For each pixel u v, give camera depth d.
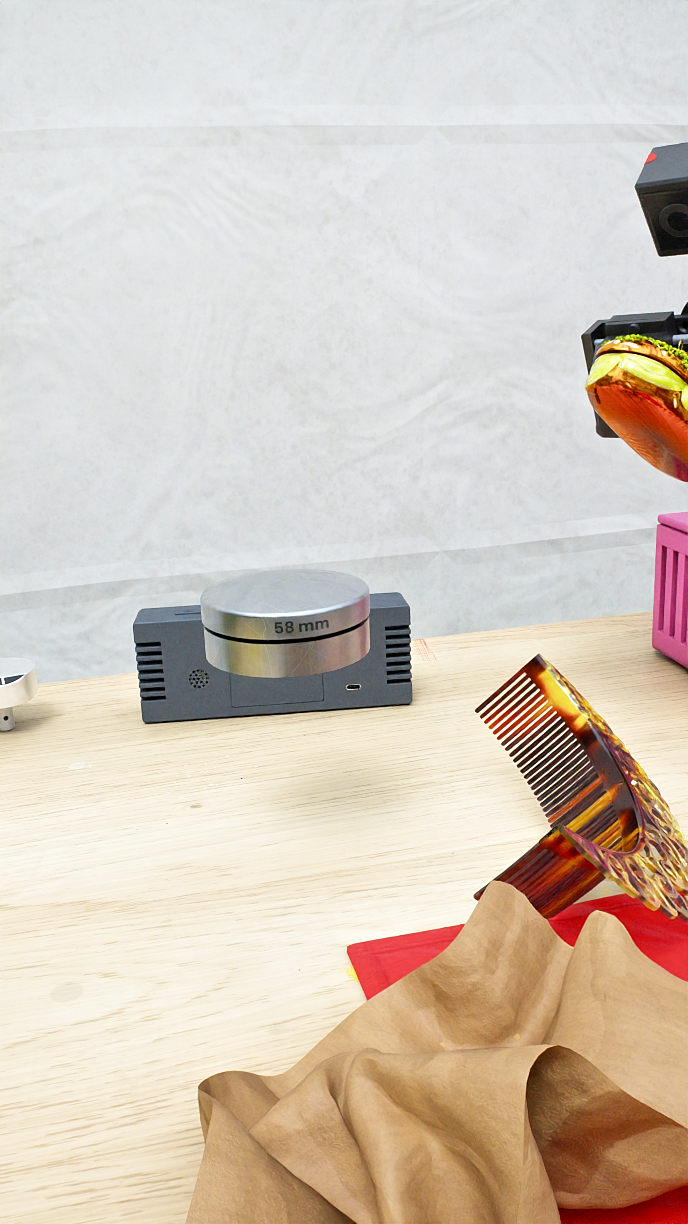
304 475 0.862
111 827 0.515
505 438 0.894
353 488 0.874
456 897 0.444
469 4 0.793
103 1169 0.310
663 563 0.694
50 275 0.776
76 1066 0.354
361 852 0.483
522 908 0.359
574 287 0.874
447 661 0.723
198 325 0.811
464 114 0.815
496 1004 0.347
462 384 0.872
